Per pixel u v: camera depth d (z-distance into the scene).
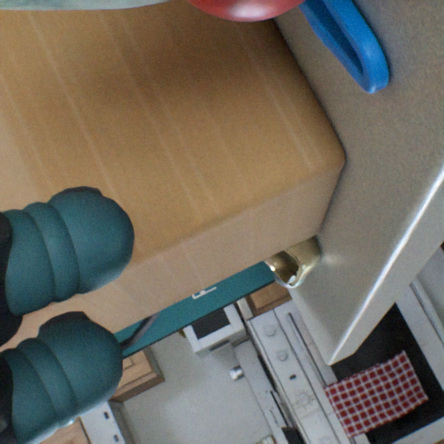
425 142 0.290
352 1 0.293
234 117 0.414
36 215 0.096
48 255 0.094
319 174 0.412
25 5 0.195
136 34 0.424
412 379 3.407
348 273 0.560
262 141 0.411
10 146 0.415
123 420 4.132
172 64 0.421
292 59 0.418
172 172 0.410
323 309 0.780
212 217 0.405
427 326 3.519
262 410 4.060
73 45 0.425
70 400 0.100
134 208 0.407
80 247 0.095
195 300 0.868
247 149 0.411
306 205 0.476
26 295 0.093
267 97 0.415
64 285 0.096
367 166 0.381
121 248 0.098
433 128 0.276
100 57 0.423
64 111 0.418
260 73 0.418
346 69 0.312
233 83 0.417
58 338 0.102
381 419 3.381
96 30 0.426
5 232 0.092
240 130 0.413
